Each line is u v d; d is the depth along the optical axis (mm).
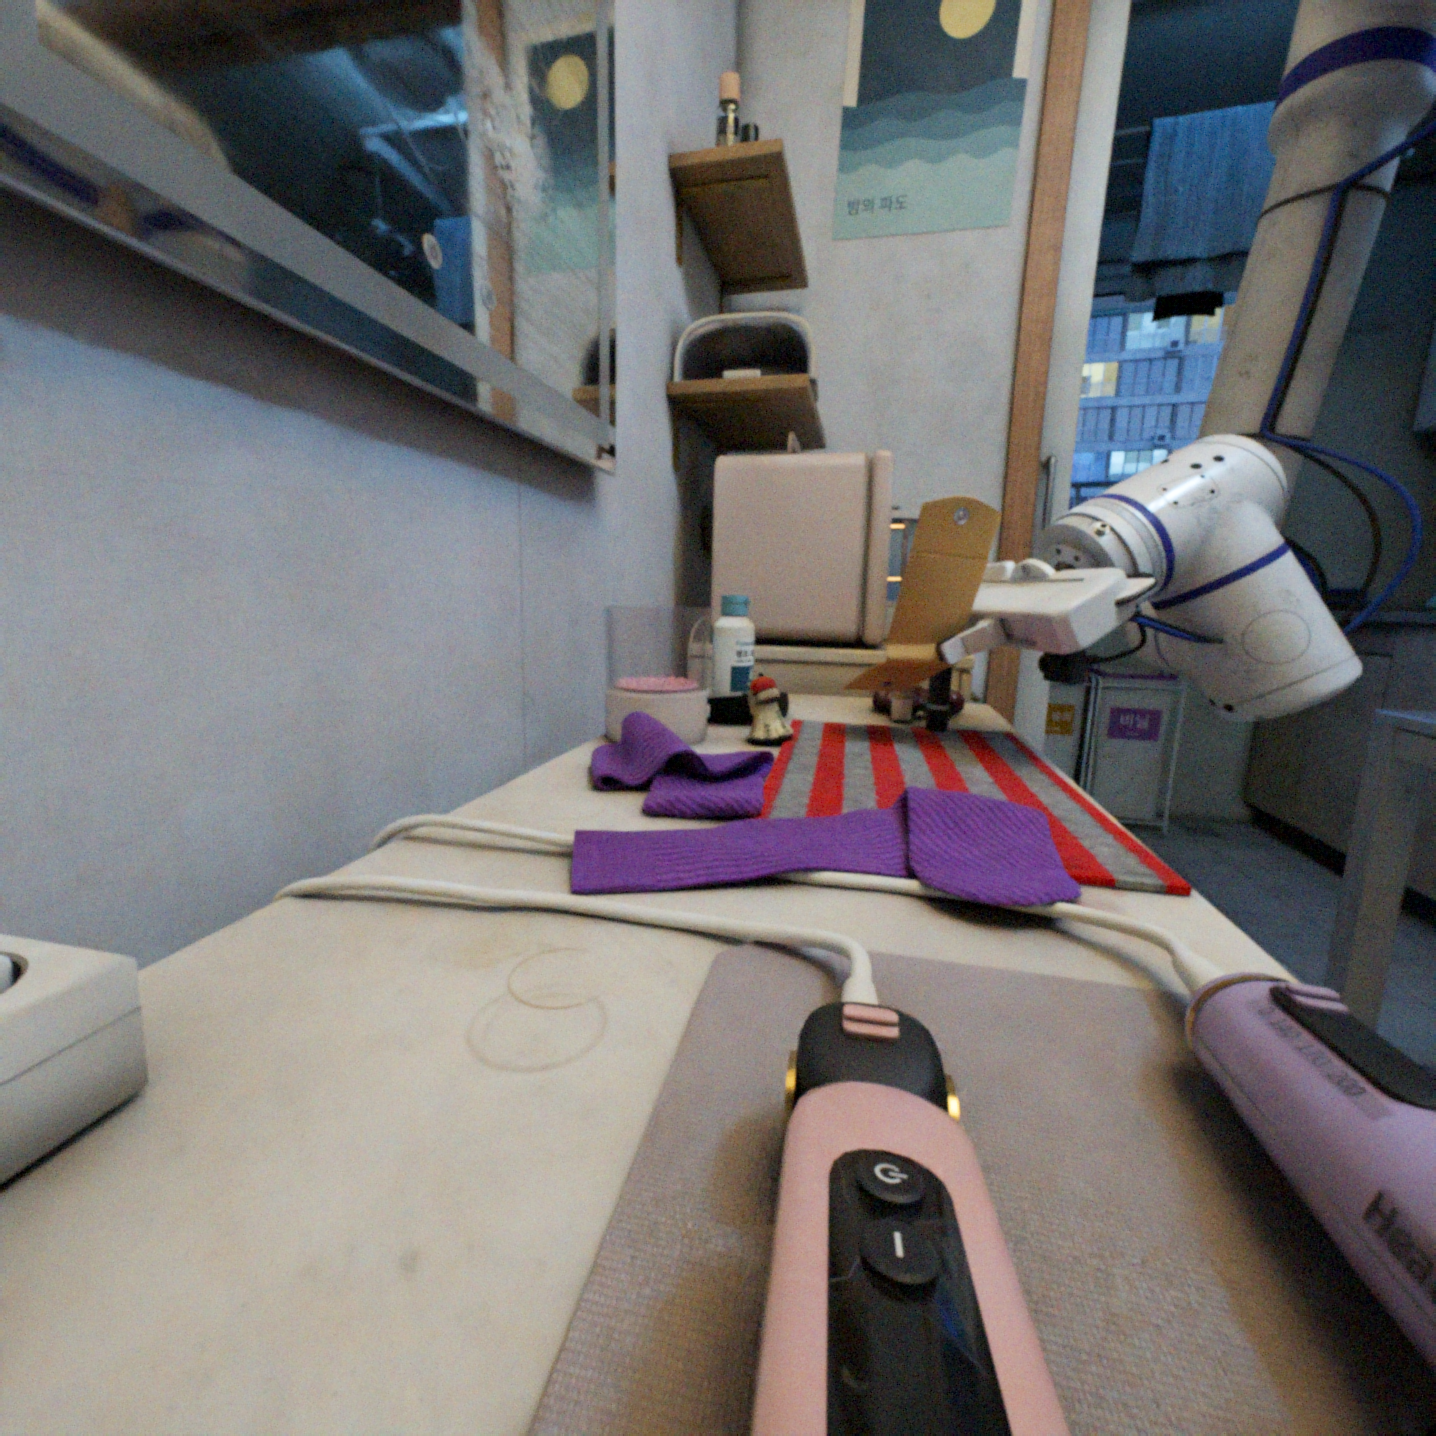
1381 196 583
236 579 313
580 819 390
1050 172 1105
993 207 1140
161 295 276
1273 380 614
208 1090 176
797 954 242
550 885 302
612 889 294
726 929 253
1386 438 2399
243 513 315
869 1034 144
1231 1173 154
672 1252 132
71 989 155
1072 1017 208
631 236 763
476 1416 109
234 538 311
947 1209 90
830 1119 110
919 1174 97
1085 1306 124
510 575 552
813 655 923
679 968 237
